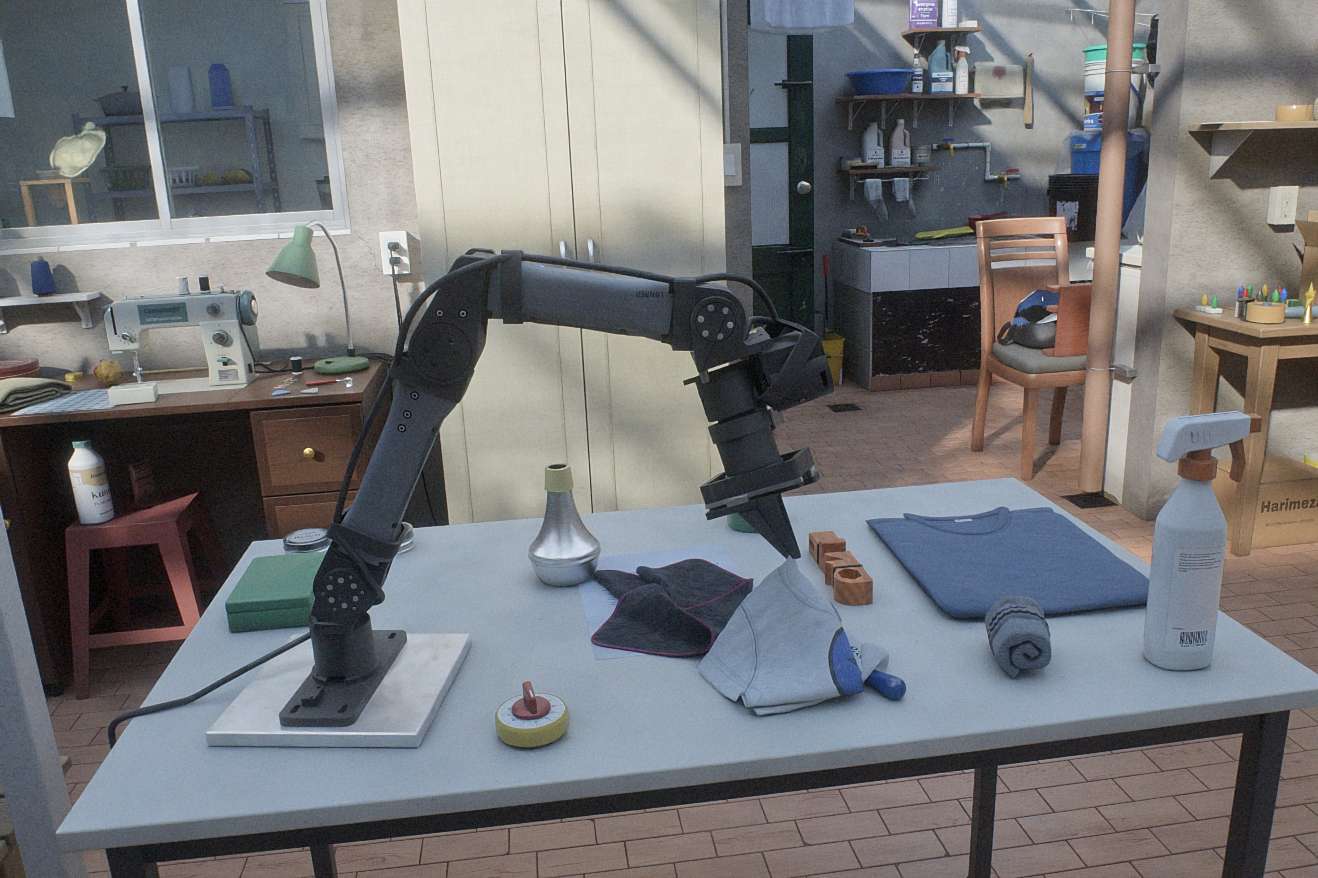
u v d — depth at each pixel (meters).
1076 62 5.871
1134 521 3.519
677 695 1.037
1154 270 3.355
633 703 1.025
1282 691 0.987
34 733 1.170
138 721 1.026
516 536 1.494
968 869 1.867
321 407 2.494
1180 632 1.021
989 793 1.754
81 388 2.696
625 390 2.727
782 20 4.536
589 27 2.474
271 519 2.551
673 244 2.642
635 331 0.958
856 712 0.990
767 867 1.901
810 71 5.134
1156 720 0.972
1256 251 3.312
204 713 1.037
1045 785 2.101
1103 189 3.427
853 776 0.978
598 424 2.741
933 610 1.199
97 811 0.880
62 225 2.883
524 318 0.951
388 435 0.971
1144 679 1.024
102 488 2.563
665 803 0.958
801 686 0.996
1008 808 2.034
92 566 2.850
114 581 2.880
